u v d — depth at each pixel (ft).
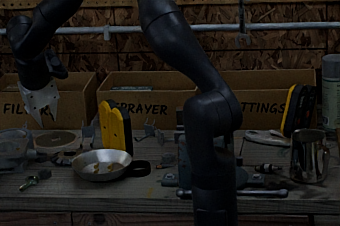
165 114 8.342
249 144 7.960
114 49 8.890
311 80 8.606
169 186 7.280
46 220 7.316
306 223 6.977
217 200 6.097
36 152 7.772
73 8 6.672
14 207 7.325
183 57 6.137
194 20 8.663
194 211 6.235
